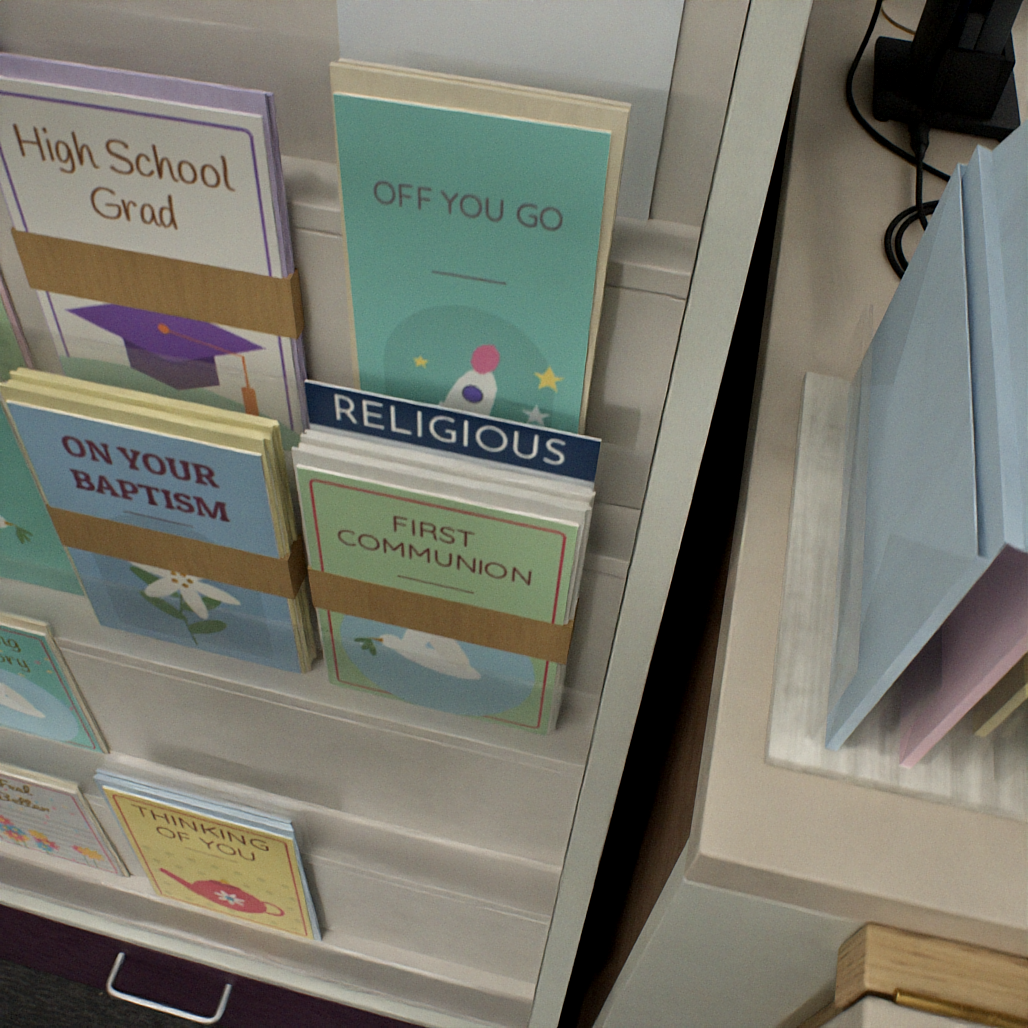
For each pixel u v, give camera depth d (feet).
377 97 1.176
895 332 1.344
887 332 1.389
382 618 1.716
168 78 1.244
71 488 1.667
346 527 1.560
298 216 1.380
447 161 1.211
